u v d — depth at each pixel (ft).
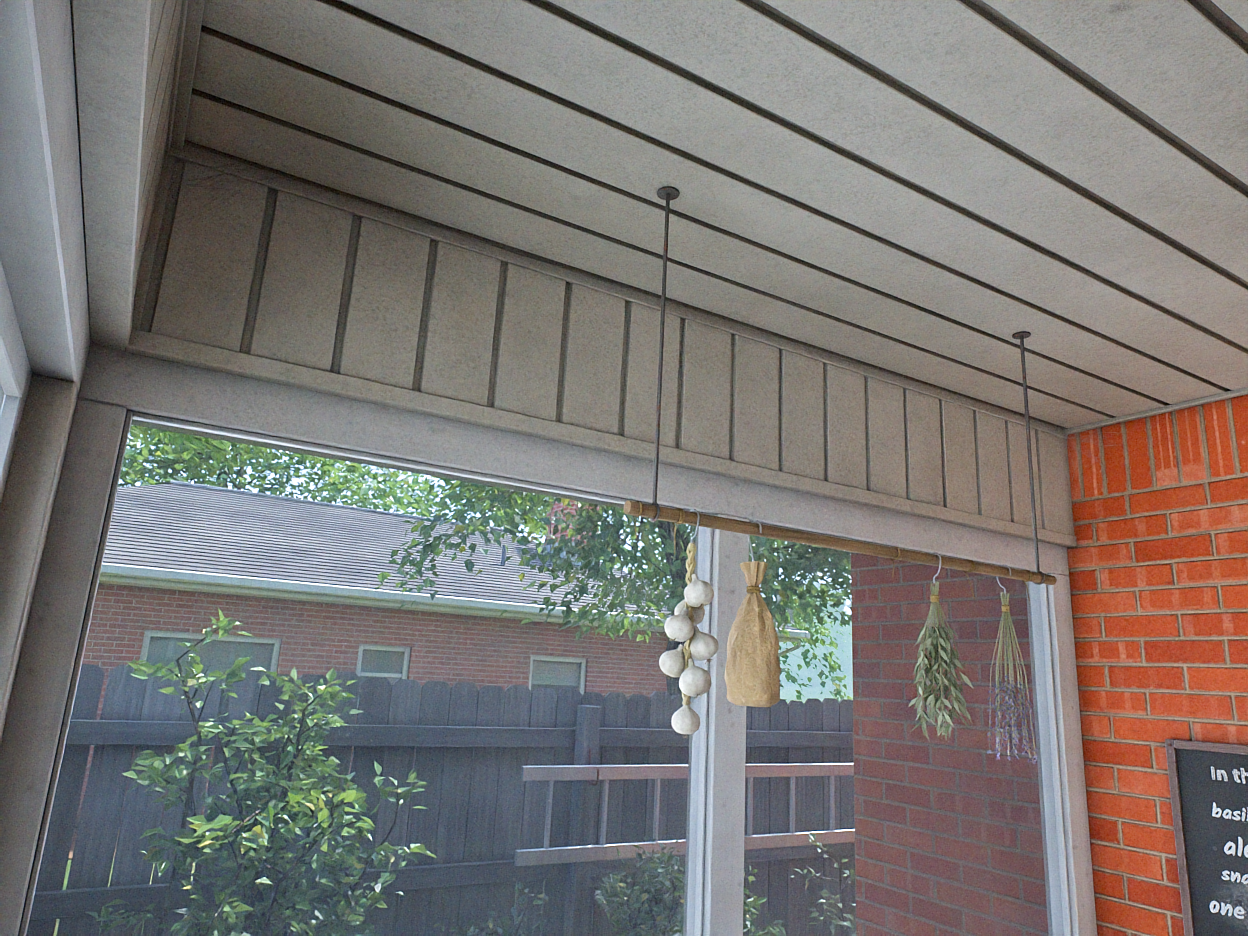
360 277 4.975
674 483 6.005
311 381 4.693
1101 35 3.488
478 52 3.771
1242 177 4.368
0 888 3.683
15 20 1.675
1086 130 4.072
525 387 5.421
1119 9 3.352
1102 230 4.926
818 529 6.663
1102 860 7.625
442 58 3.820
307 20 3.636
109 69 2.224
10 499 3.703
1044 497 8.223
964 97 3.891
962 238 5.093
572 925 12.715
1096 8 3.353
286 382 4.659
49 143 2.098
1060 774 7.791
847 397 7.003
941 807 6.995
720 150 4.374
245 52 3.848
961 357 6.886
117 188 2.794
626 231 5.217
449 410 5.095
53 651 3.937
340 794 9.330
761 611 4.453
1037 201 4.674
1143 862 7.332
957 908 6.877
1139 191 4.533
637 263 5.612
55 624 3.960
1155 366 6.859
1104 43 3.529
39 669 3.897
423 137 4.397
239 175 4.698
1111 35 3.485
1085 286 5.601
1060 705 7.901
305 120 4.309
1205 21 3.388
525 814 13.086
